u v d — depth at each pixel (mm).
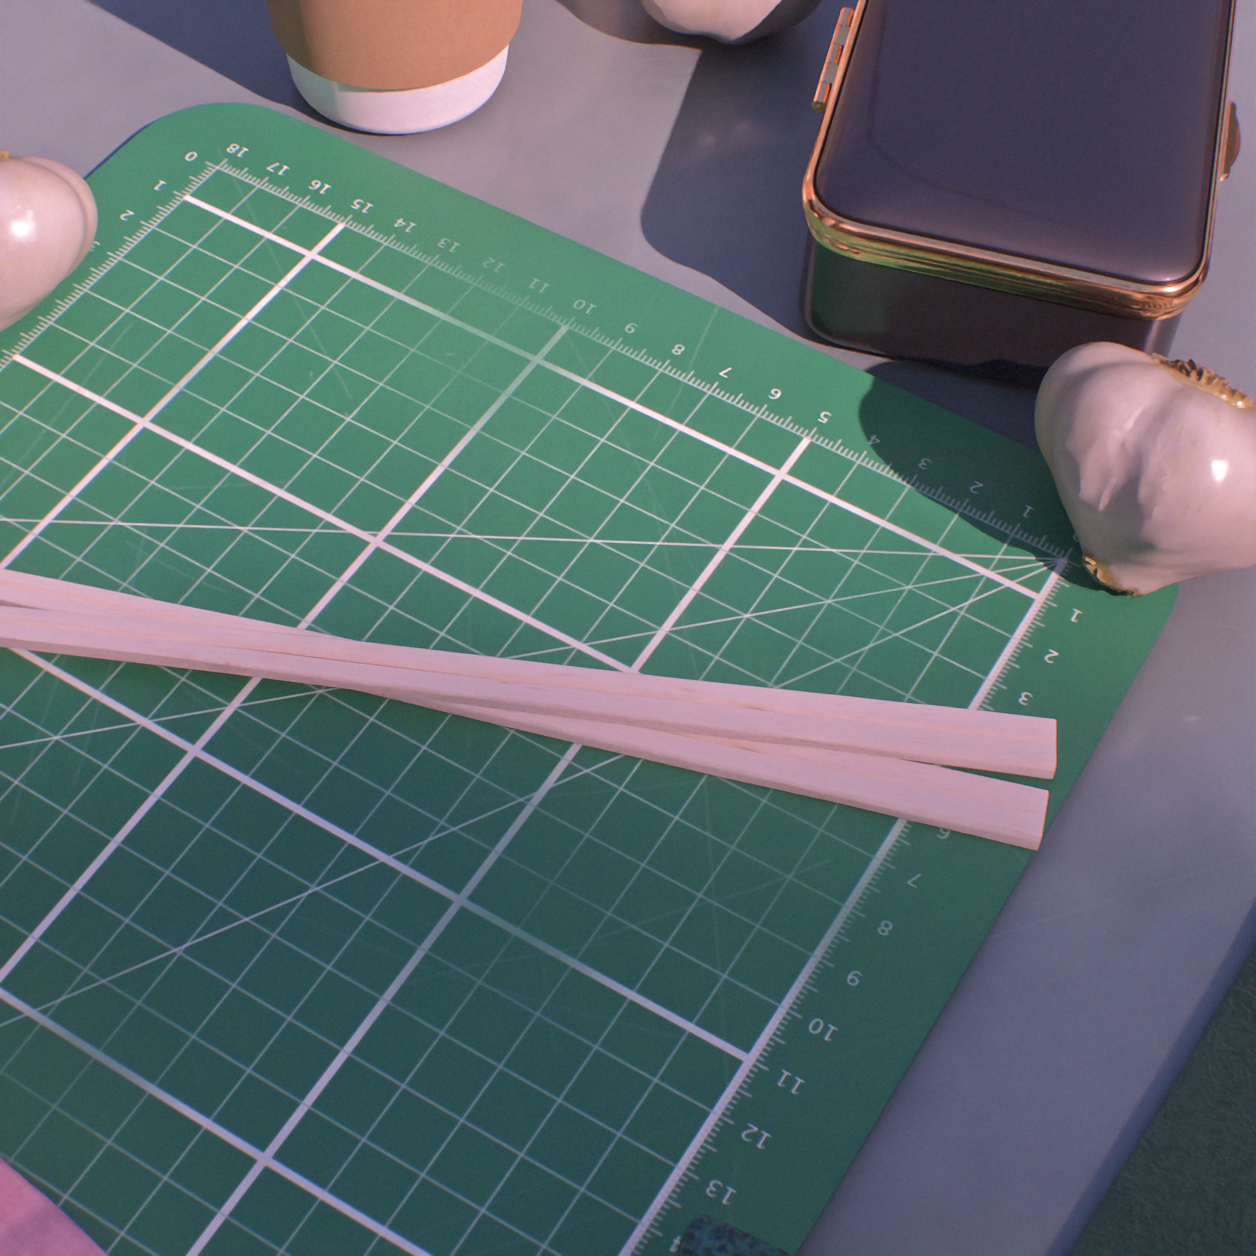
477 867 336
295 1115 311
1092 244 374
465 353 399
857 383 399
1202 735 360
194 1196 303
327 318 403
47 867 333
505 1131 311
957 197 378
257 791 342
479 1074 316
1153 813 350
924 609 369
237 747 347
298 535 373
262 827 339
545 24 461
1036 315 385
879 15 409
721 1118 313
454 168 433
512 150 436
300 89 437
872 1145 315
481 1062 317
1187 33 408
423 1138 310
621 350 401
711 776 348
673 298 409
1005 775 350
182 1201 302
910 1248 306
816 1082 317
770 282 417
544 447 386
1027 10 407
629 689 349
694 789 346
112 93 443
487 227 419
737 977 327
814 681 359
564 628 364
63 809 339
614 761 349
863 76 398
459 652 360
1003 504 383
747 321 407
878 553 376
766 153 439
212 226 416
